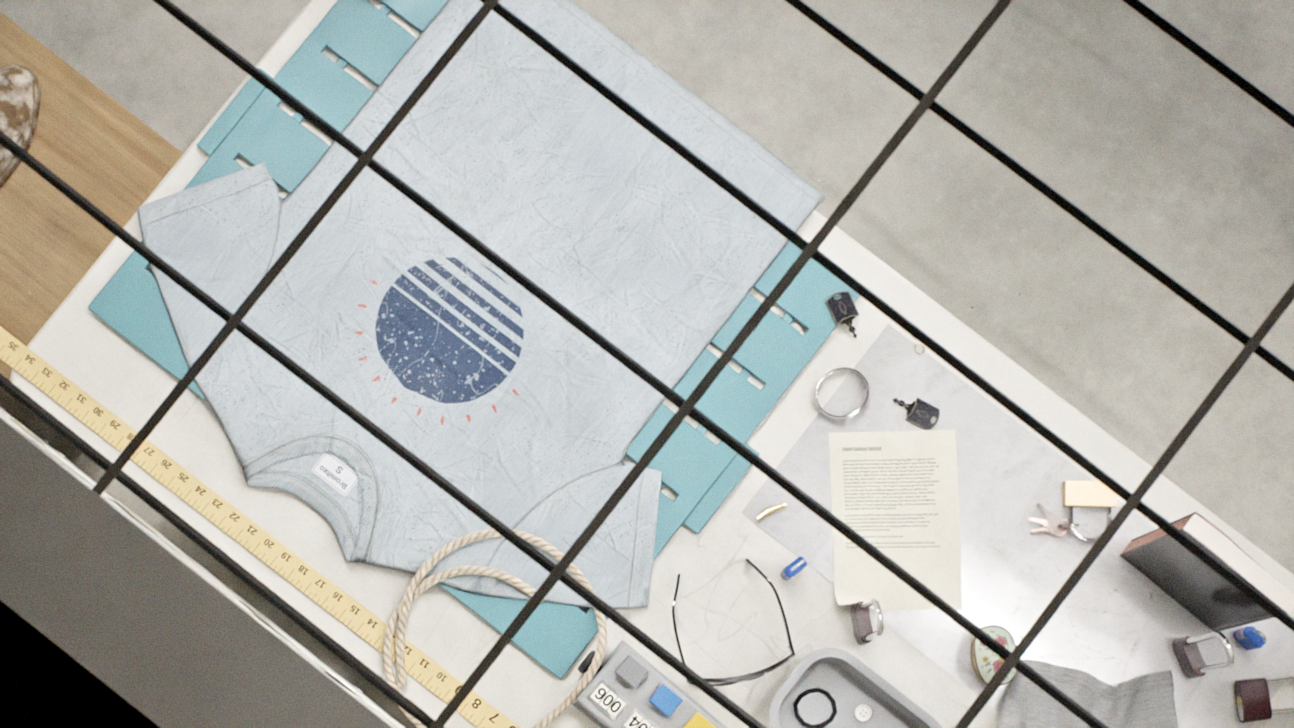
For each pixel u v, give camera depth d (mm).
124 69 2997
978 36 475
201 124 2989
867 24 3003
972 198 2980
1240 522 2937
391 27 2228
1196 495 2940
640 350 2191
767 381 2192
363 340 2191
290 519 2189
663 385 470
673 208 2205
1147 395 2953
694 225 2203
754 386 2192
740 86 2995
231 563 465
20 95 2416
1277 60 2999
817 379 2203
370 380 2187
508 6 2223
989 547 2186
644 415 2186
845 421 2198
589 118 2213
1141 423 2950
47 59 2483
